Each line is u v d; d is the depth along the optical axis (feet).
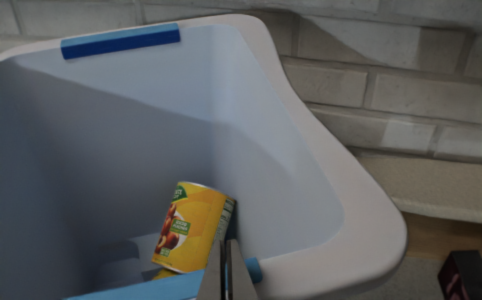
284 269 0.653
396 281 1.826
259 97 1.191
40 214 1.368
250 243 1.512
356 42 1.784
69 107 1.411
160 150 1.621
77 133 1.479
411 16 1.667
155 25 1.379
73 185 1.609
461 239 1.934
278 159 1.088
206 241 1.528
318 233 0.879
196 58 1.431
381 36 1.739
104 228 1.787
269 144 1.150
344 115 2.047
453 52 1.702
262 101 1.168
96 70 1.359
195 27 1.364
